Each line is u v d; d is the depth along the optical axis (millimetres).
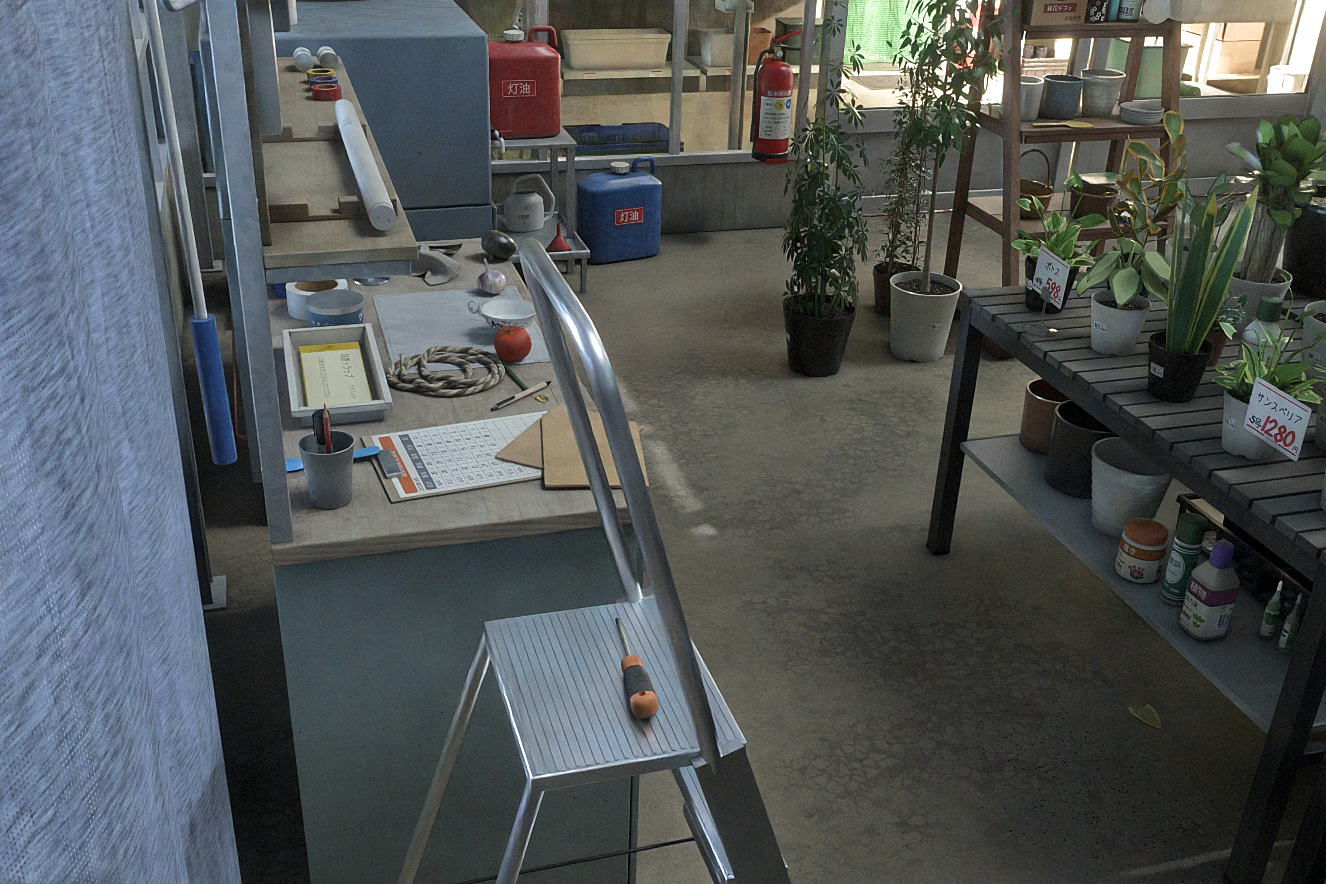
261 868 2342
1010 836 2477
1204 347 2570
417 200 3093
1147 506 2781
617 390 1228
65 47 796
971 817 2519
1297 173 2706
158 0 4578
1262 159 2741
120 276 887
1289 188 2693
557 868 2124
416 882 2051
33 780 478
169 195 4541
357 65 2918
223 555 3254
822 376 4346
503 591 1854
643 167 5465
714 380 4293
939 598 3190
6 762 461
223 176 2943
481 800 2014
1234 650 2478
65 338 485
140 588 951
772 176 5649
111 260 872
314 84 2287
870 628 3068
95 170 842
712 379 4300
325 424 1743
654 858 2396
